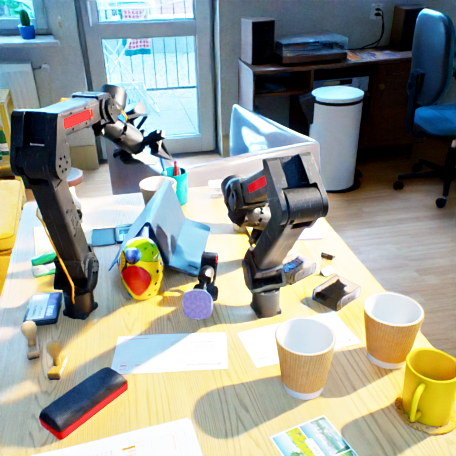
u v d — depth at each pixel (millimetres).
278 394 999
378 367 1058
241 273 1352
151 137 1320
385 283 2641
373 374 1042
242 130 2582
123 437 914
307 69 3542
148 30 3801
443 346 2247
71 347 1125
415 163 3974
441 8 4021
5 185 2651
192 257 1385
